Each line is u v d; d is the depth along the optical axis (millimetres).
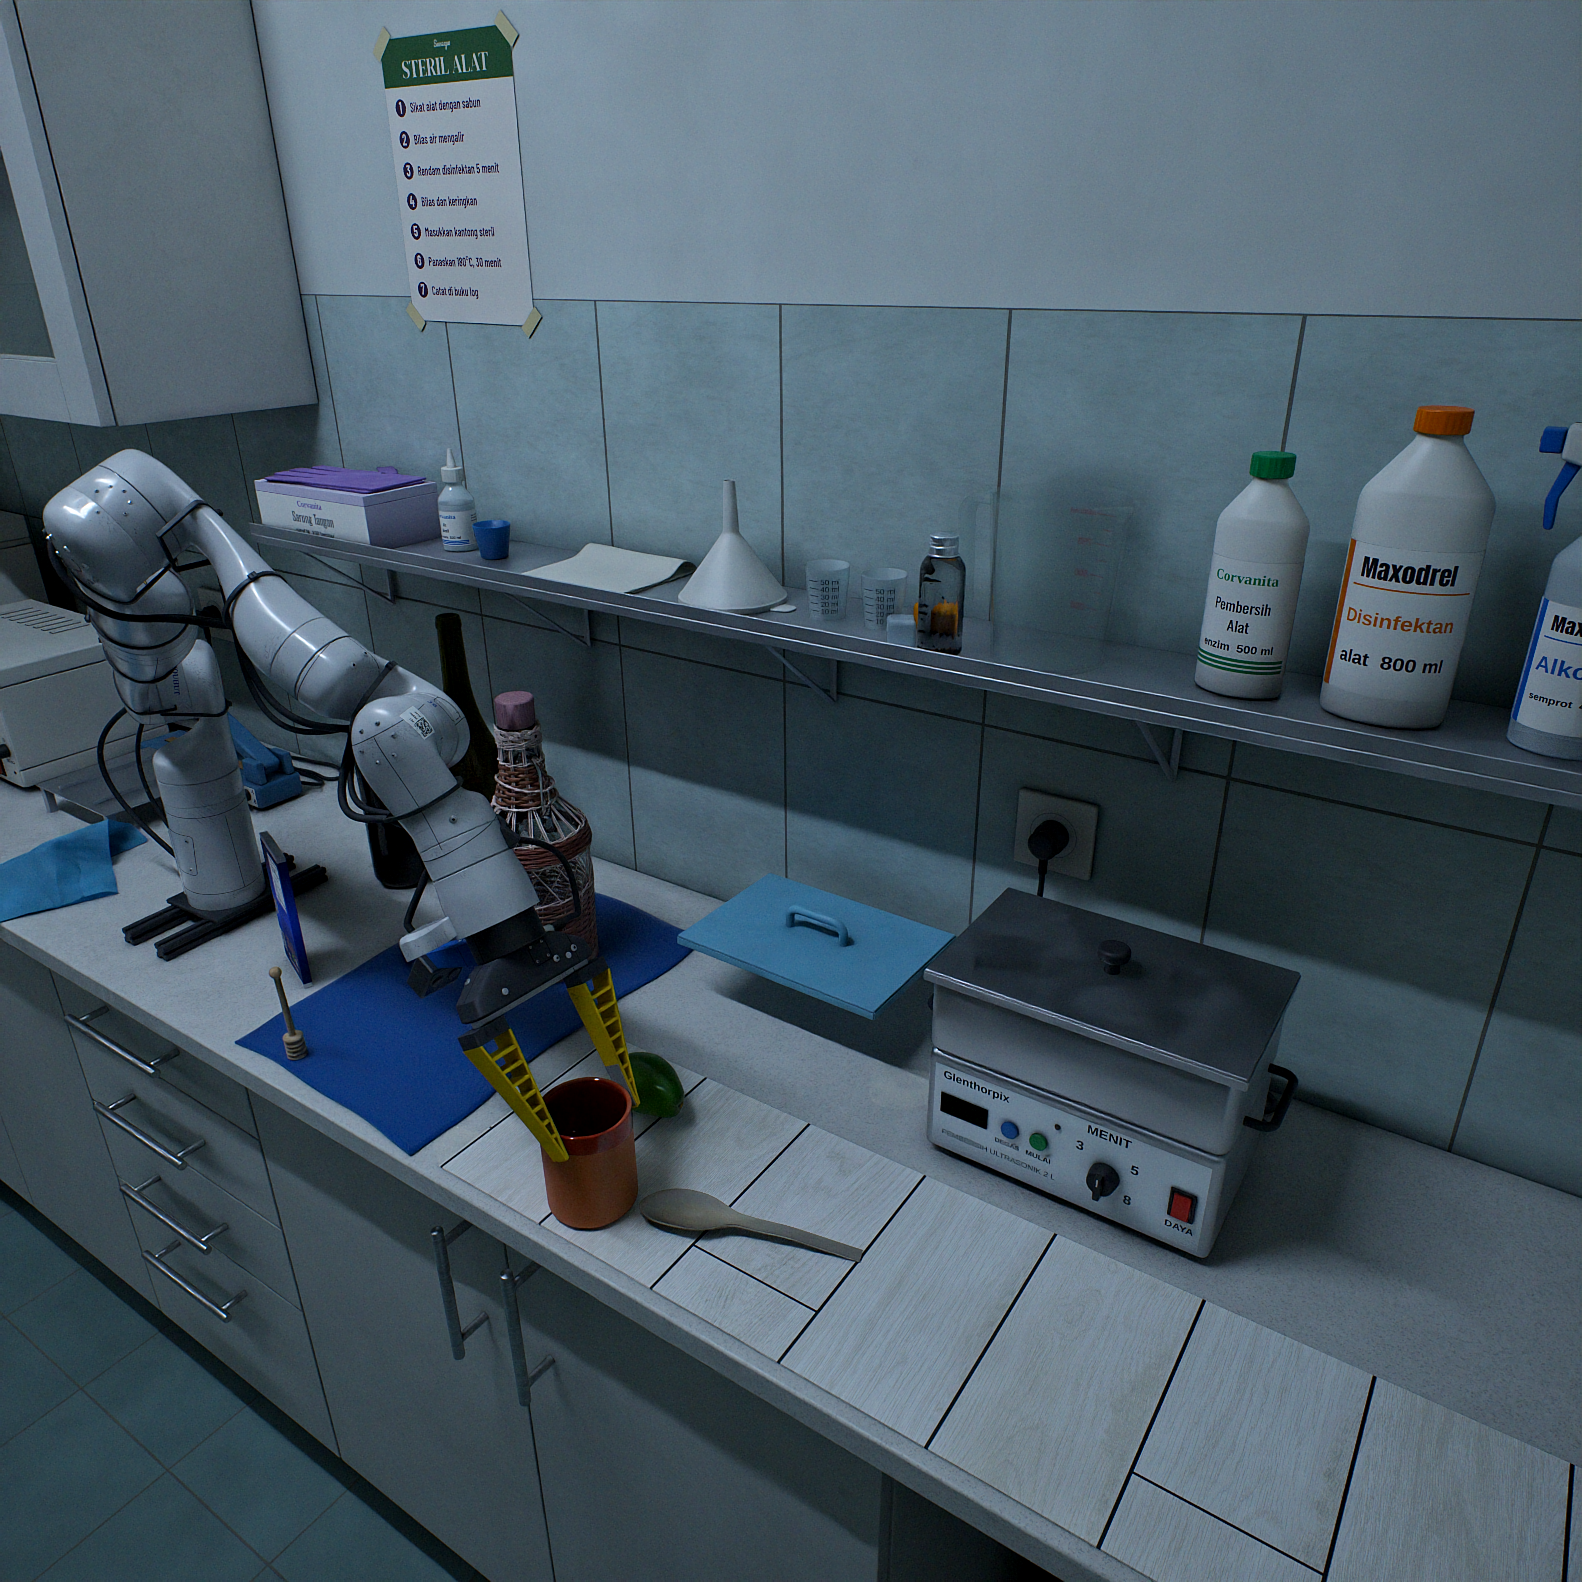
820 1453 942
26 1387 1870
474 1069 1202
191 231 1428
